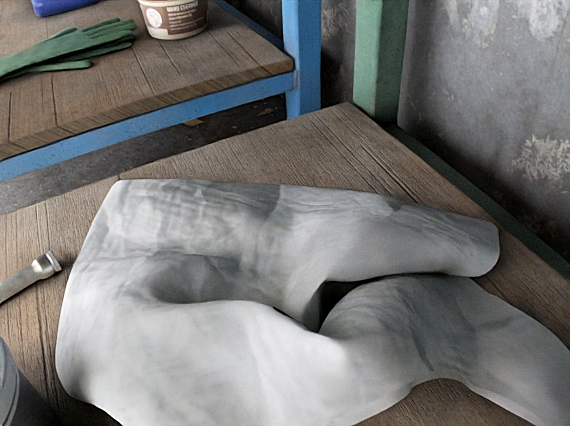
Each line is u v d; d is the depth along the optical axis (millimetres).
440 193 447
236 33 734
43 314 360
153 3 684
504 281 369
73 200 458
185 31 721
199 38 726
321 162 486
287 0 626
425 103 583
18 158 561
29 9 901
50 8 844
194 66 655
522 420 287
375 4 471
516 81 449
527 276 372
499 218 450
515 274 374
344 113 552
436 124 579
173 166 490
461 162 563
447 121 560
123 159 816
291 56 674
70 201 457
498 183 520
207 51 689
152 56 687
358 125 533
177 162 495
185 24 713
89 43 681
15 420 228
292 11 625
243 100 668
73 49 677
